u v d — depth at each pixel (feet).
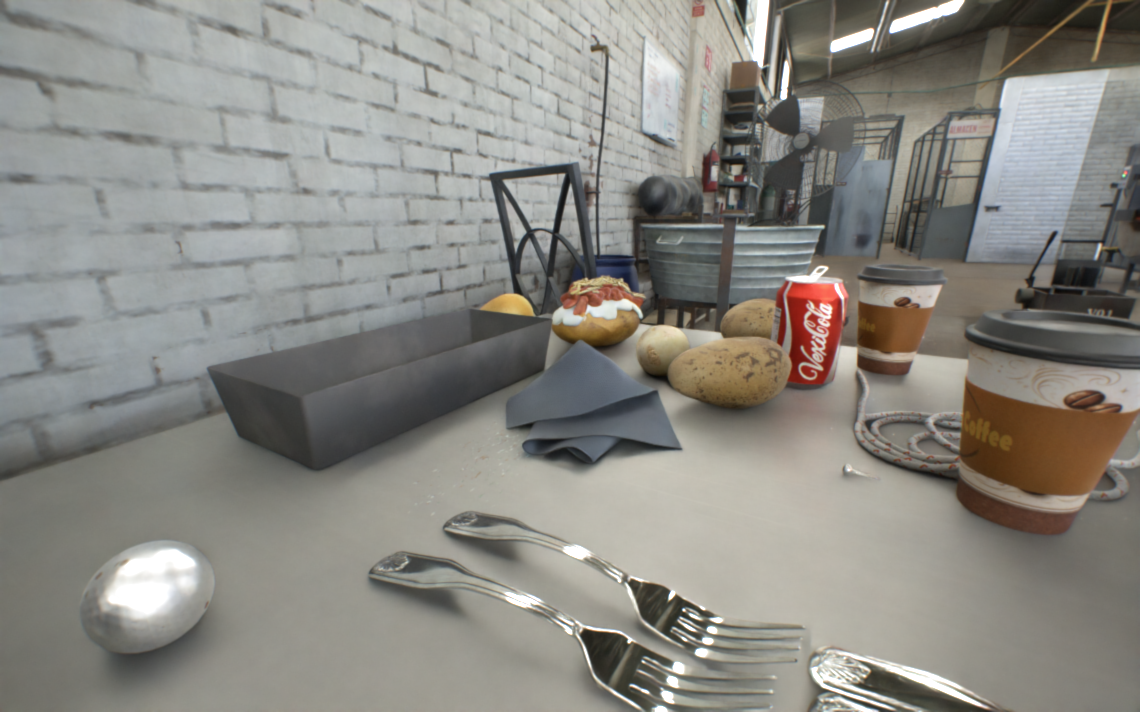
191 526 0.943
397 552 0.854
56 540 0.902
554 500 1.027
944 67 48.144
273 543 0.893
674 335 1.741
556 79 7.968
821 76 51.742
